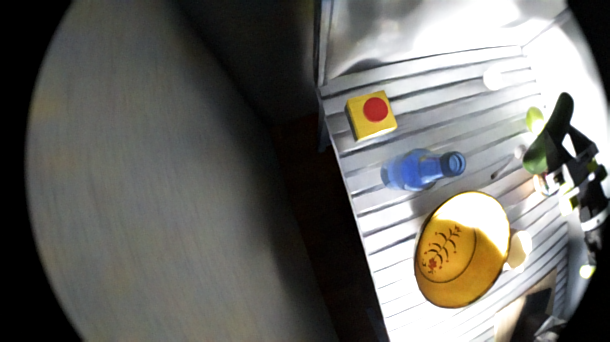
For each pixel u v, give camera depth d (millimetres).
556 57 404
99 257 100
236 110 628
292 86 883
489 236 420
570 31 319
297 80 845
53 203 75
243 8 412
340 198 1297
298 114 1251
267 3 422
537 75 500
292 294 581
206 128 368
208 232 270
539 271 467
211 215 295
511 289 463
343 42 368
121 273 114
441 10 319
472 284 402
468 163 485
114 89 152
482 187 489
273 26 505
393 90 494
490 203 394
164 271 161
